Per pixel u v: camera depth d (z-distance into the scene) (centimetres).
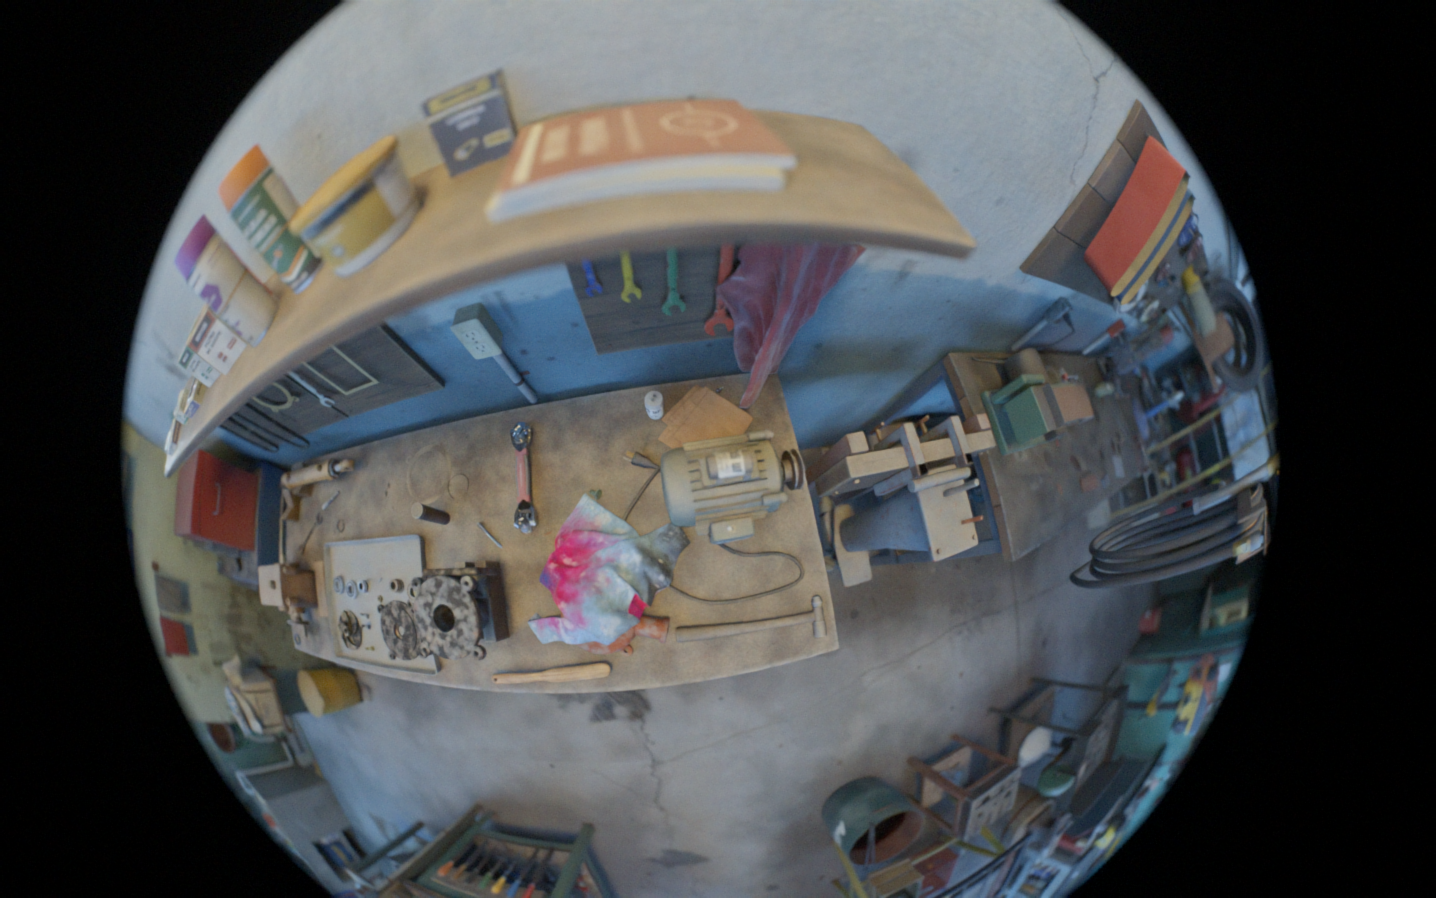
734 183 20.4
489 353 56.6
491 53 14.5
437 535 69.6
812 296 60.6
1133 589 141.8
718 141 19.6
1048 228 40.0
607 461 77.1
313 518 66.9
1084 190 25.7
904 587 151.2
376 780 90.2
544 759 118.2
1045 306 67.7
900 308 70.3
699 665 64.5
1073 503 73.5
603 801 112.3
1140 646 111.5
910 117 26.7
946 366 88.7
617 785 116.4
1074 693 119.7
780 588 69.3
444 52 11.5
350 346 43.3
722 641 66.3
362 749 97.6
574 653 64.0
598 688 61.9
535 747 120.1
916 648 141.2
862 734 127.2
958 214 42.5
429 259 18.6
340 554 64.7
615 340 65.6
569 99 23.5
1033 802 64.3
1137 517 33.3
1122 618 134.3
